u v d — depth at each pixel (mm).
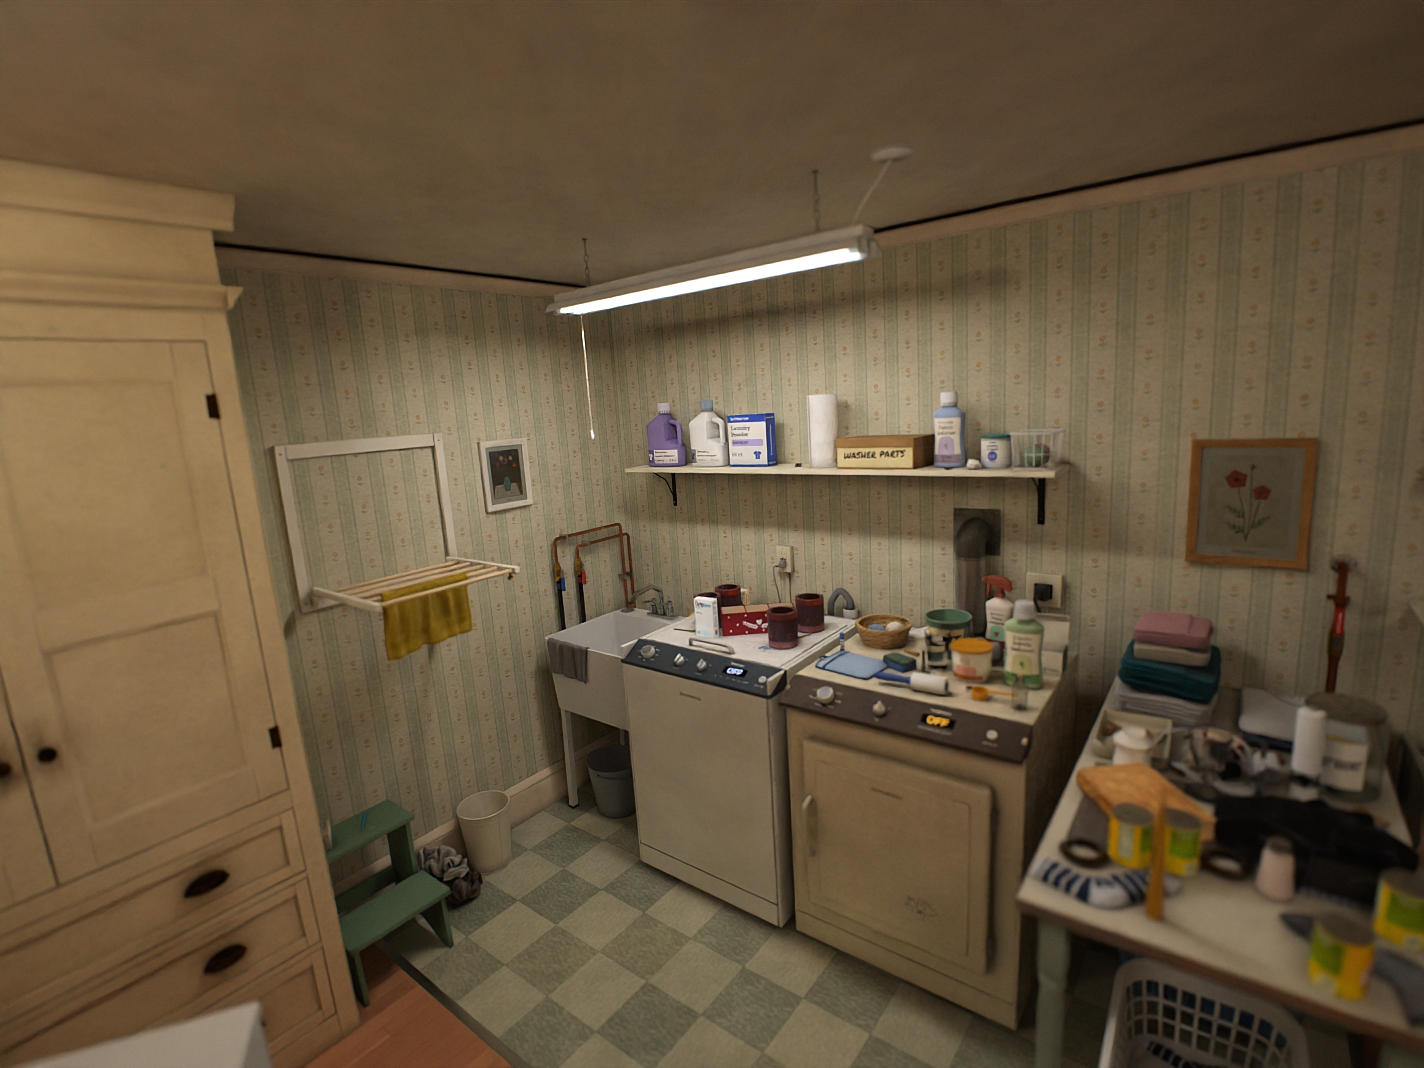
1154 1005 2006
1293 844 1342
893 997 2111
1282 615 2005
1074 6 1087
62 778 1523
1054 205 2165
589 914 2558
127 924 1637
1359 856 1313
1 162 1352
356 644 2539
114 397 1568
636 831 3056
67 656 1527
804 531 2978
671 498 3417
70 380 1499
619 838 3013
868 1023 2026
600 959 2339
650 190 1915
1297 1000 1045
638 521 3587
